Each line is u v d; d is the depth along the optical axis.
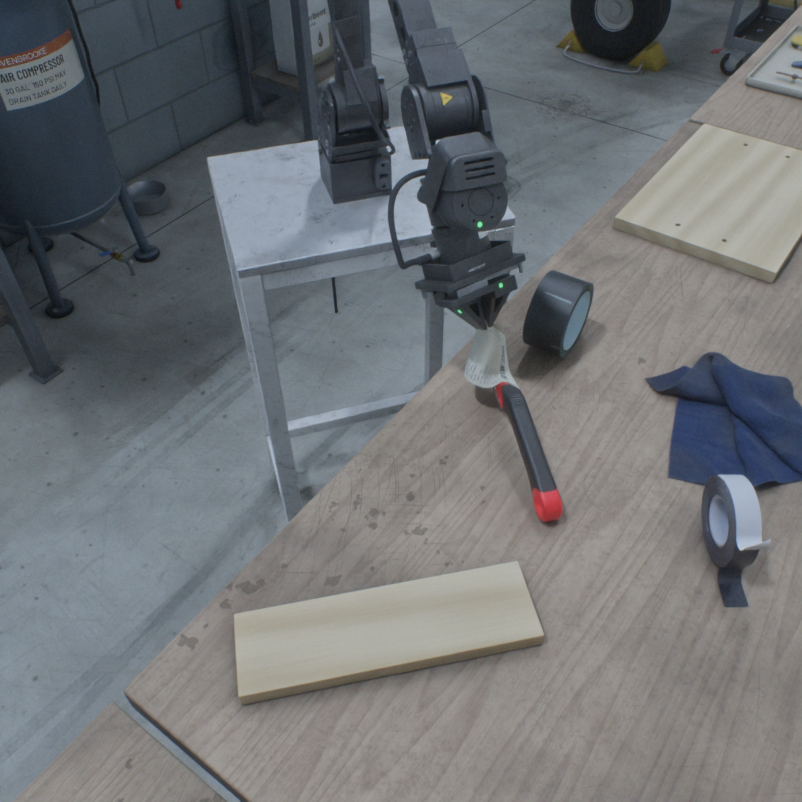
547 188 2.915
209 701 0.685
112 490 1.952
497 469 0.862
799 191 1.218
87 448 2.049
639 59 3.611
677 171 1.263
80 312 2.438
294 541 0.799
